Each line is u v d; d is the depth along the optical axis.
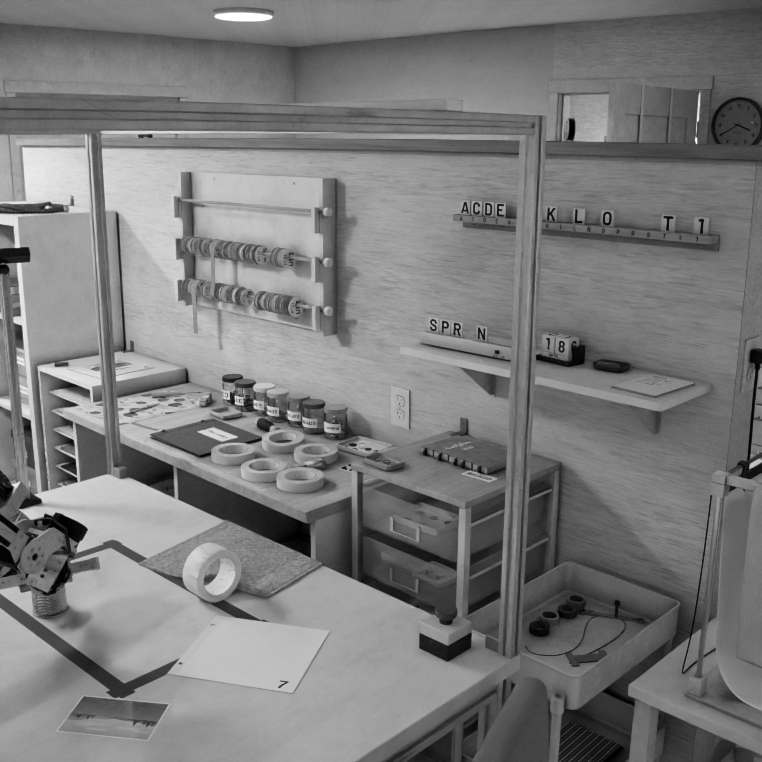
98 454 3.109
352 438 2.691
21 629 1.732
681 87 5.119
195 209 3.131
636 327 2.064
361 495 2.263
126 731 1.436
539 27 5.697
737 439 1.986
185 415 2.950
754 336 1.953
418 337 2.534
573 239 2.138
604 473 2.191
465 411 2.462
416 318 2.527
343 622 1.776
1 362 3.670
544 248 2.198
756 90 4.847
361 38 6.583
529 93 5.835
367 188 2.570
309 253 2.765
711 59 4.986
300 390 2.928
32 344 3.355
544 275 2.212
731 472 1.643
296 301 2.774
